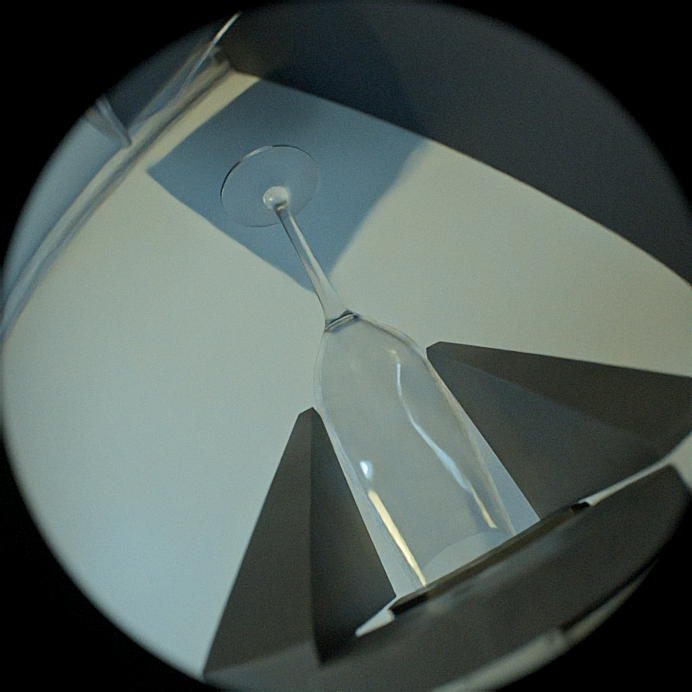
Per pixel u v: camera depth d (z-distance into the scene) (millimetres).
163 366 386
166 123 512
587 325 301
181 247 432
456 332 326
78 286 462
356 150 416
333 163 417
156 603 310
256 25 384
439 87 319
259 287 387
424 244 359
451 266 346
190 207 450
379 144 411
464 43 254
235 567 306
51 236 479
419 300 342
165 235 446
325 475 91
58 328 448
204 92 519
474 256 343
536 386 67
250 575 53
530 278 325
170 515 334
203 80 502
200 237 429
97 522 349
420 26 263
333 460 114
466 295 334
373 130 421
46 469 386
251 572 54
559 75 222
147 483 349
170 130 521
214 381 365
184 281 414
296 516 64
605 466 51
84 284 459
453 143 377
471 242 348
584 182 297
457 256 347
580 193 312
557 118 261
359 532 94
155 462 354
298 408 337
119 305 429
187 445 351
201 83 503
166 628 300
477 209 358
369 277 361
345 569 64
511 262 334
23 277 471
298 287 376
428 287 344
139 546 331
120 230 473
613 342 292
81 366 416
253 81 512
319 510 69
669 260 289
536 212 343
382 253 366
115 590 322
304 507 66
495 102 291
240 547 311
